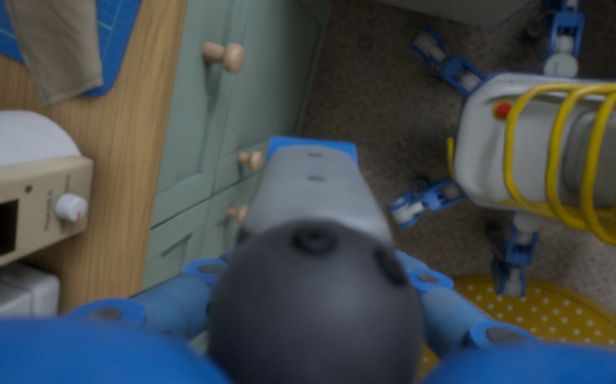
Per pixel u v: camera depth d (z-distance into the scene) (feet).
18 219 1.018
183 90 1.362
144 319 0.295
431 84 3.661
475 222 3.841
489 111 2.762
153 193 1.323
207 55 1.464
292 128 3.348
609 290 3.758
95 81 1.176
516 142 2.772
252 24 1.788
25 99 1.275
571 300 3.820
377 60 3.698
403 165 3.849
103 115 1.240
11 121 1.127
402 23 3.598
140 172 1.257
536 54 3.466
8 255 1.019
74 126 1.265
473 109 2.729
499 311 3.959
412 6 2.826
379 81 3.732
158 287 0.343
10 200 0.978
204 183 1.777
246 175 2.365
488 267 3.907
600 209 2.688
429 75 3.648
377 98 3.765
